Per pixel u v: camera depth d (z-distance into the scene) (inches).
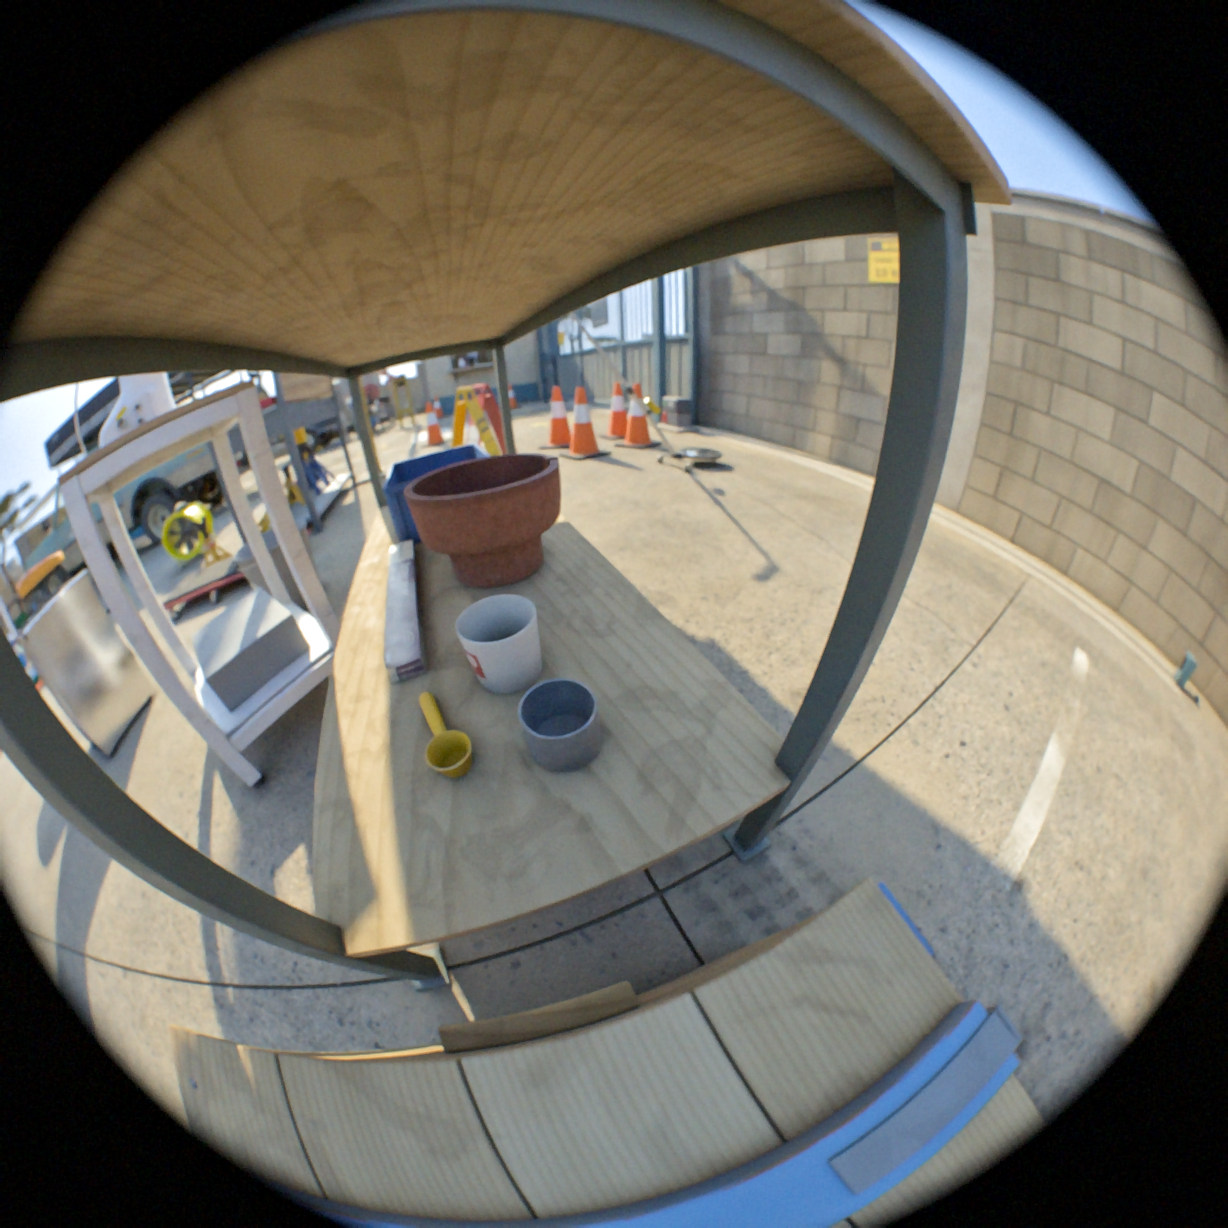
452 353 42.59
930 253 3.88
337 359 28.10
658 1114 2.49
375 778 14.99
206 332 7.30
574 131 3.85
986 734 23.66
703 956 15.23
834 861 18.65
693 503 67.96
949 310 4.37
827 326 80.90
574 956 15.59
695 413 139.70
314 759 25.42
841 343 79.91
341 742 16.52
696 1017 3.98
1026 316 32.28
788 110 2.39
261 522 86.67
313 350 20.26
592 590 27.32
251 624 25.13
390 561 30.75
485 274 14.65
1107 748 17.13
